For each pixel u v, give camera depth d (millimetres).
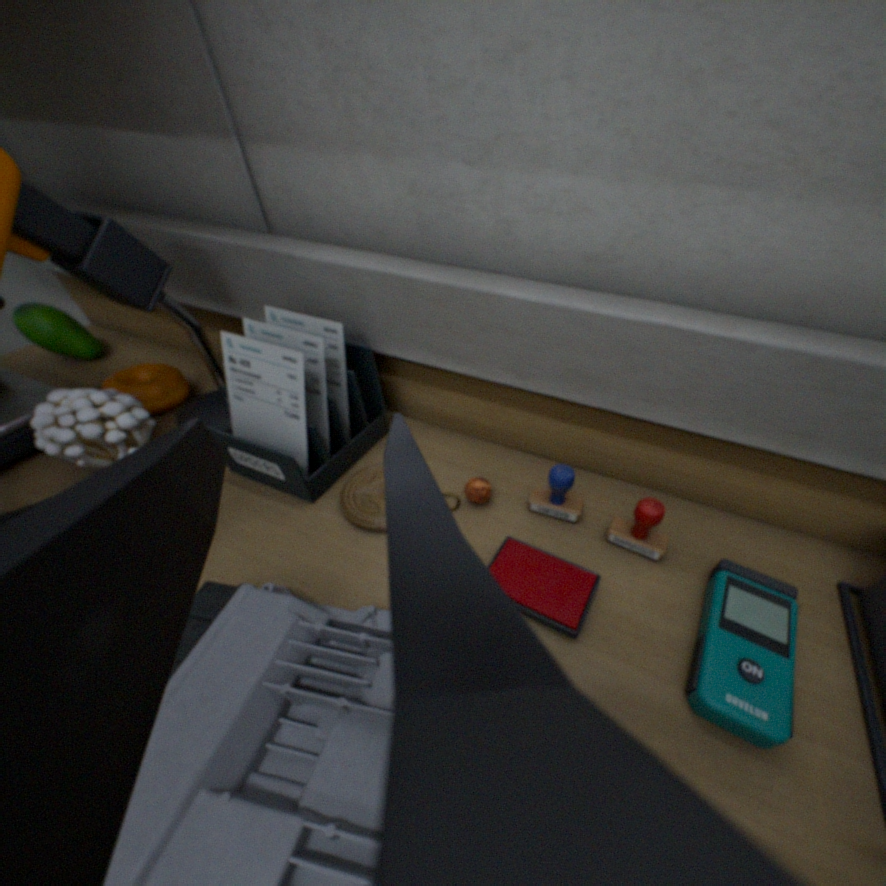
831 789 258
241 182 420
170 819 207
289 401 381
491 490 416
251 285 450
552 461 479
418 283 365
